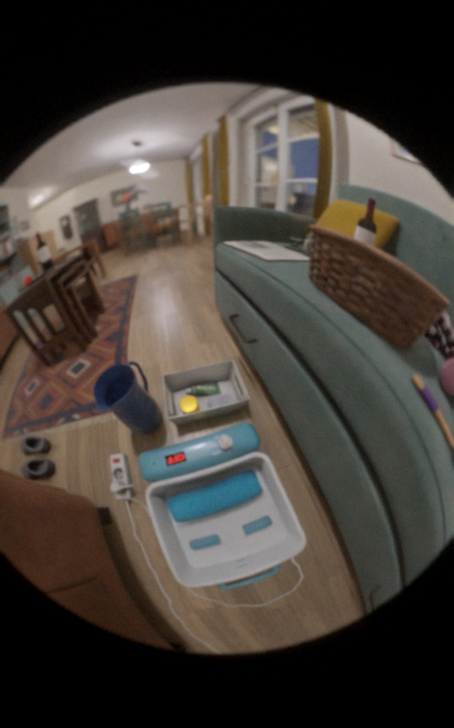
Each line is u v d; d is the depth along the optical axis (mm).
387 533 103
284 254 453
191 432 543
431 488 60
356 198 375
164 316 976
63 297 577
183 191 3060
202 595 179
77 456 450
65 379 675
